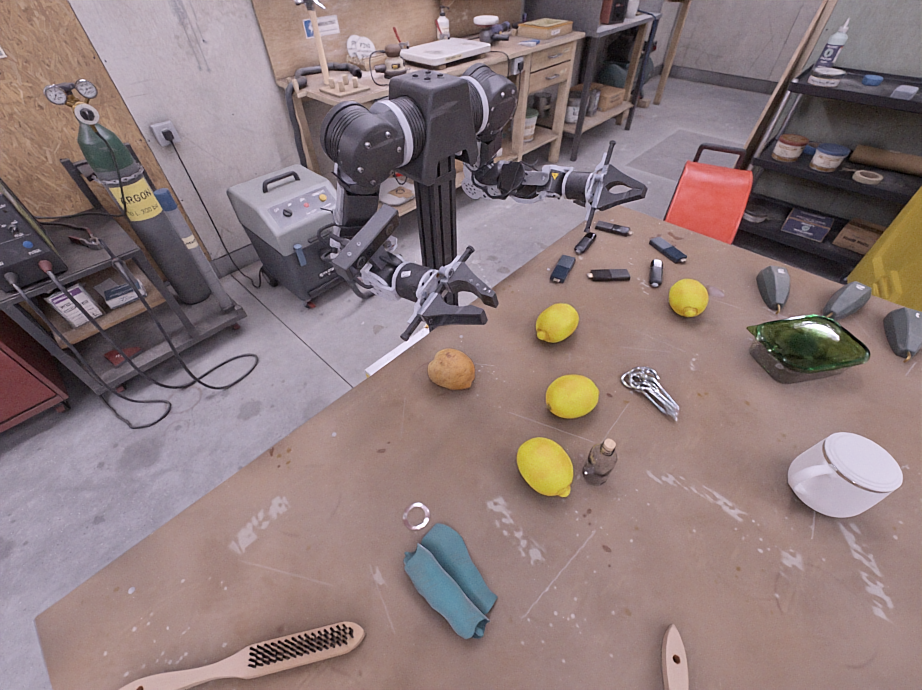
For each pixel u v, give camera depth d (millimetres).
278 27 1919
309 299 2054
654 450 672
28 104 1488
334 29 2101
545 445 603
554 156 3318
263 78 1994
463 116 709
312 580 547
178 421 1662
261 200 1781
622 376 772
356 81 1843
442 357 732
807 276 987
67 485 1478
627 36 3717
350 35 2174
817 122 2245
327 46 2117
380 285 608
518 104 2712
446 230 868
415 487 635
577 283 983
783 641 493
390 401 749
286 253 1816
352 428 711
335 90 1840
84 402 1737
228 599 533
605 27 2854
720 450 670
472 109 727
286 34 1956
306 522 600
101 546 1330
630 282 982
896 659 479
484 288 543
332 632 492
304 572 554
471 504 615
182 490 1458
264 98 2040
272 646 480
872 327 862
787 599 523
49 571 1281
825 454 556
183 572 556
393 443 689
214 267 2276
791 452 665
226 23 1787
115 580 551
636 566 552
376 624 511
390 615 518
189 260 1857
